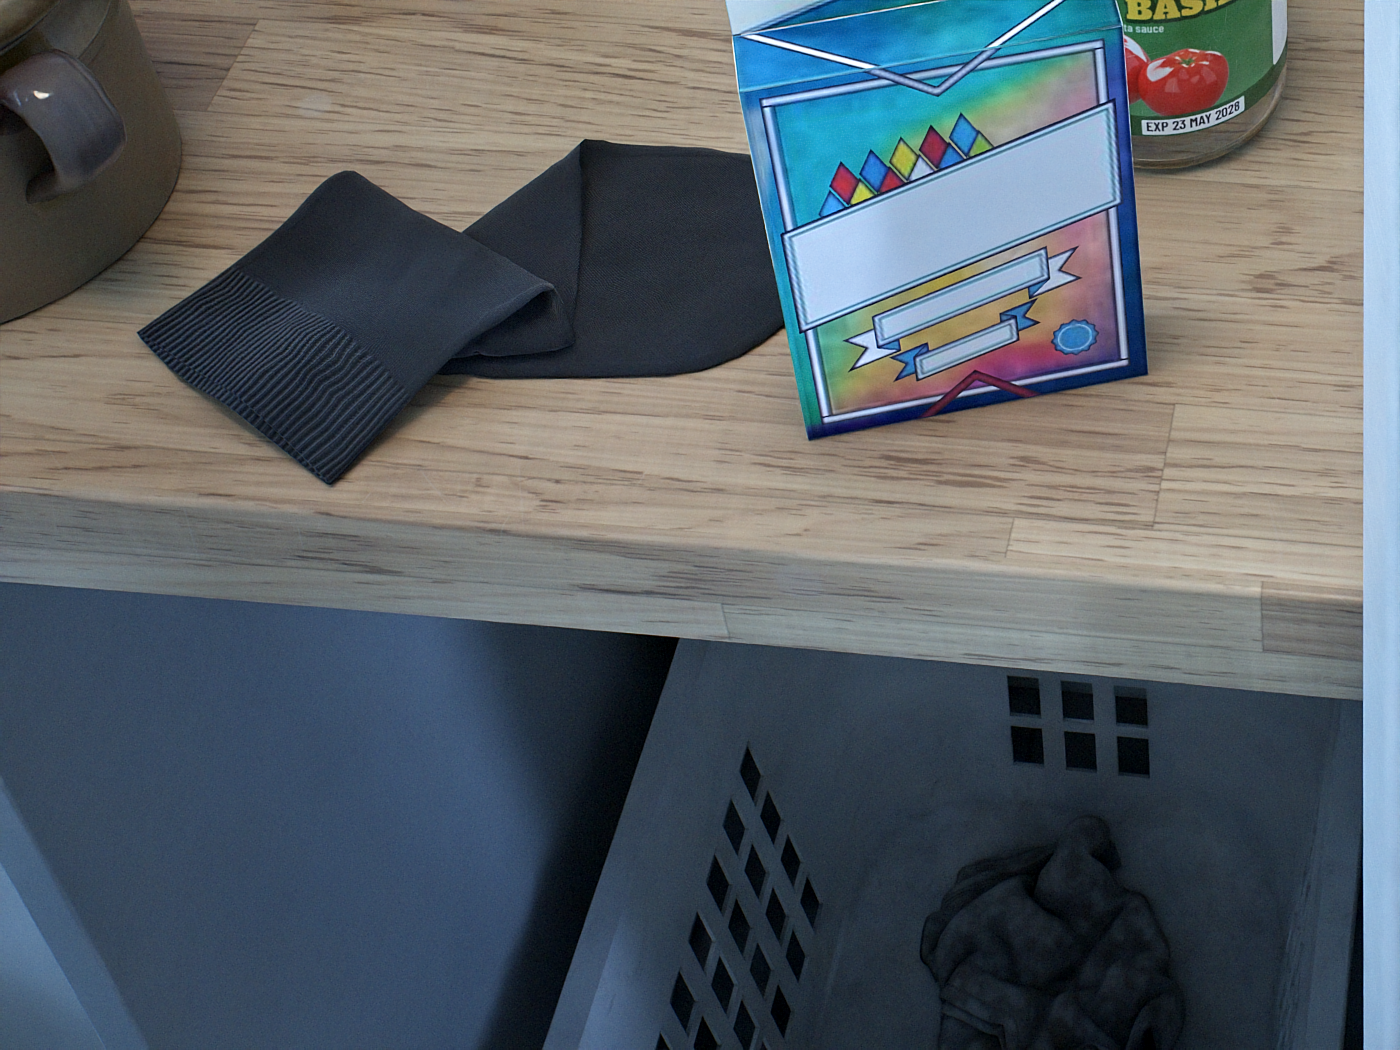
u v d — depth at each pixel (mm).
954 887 1655
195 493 718
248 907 1075
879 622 709
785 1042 1565
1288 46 826
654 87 825
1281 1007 1566
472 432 729
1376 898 652
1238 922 1646
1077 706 1767
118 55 767
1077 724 1663
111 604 956
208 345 749
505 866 1344
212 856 1043
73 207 761
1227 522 695
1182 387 729
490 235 775
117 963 979
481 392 739
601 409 732
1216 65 763
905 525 699
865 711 1647
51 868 932
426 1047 1262
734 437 723
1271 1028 1594
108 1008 989
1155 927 1598
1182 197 781
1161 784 1681
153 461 727
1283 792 1618
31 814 916
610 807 1494
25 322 766
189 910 1028
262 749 1077
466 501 712
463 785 1283
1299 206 776
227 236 787
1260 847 1660
